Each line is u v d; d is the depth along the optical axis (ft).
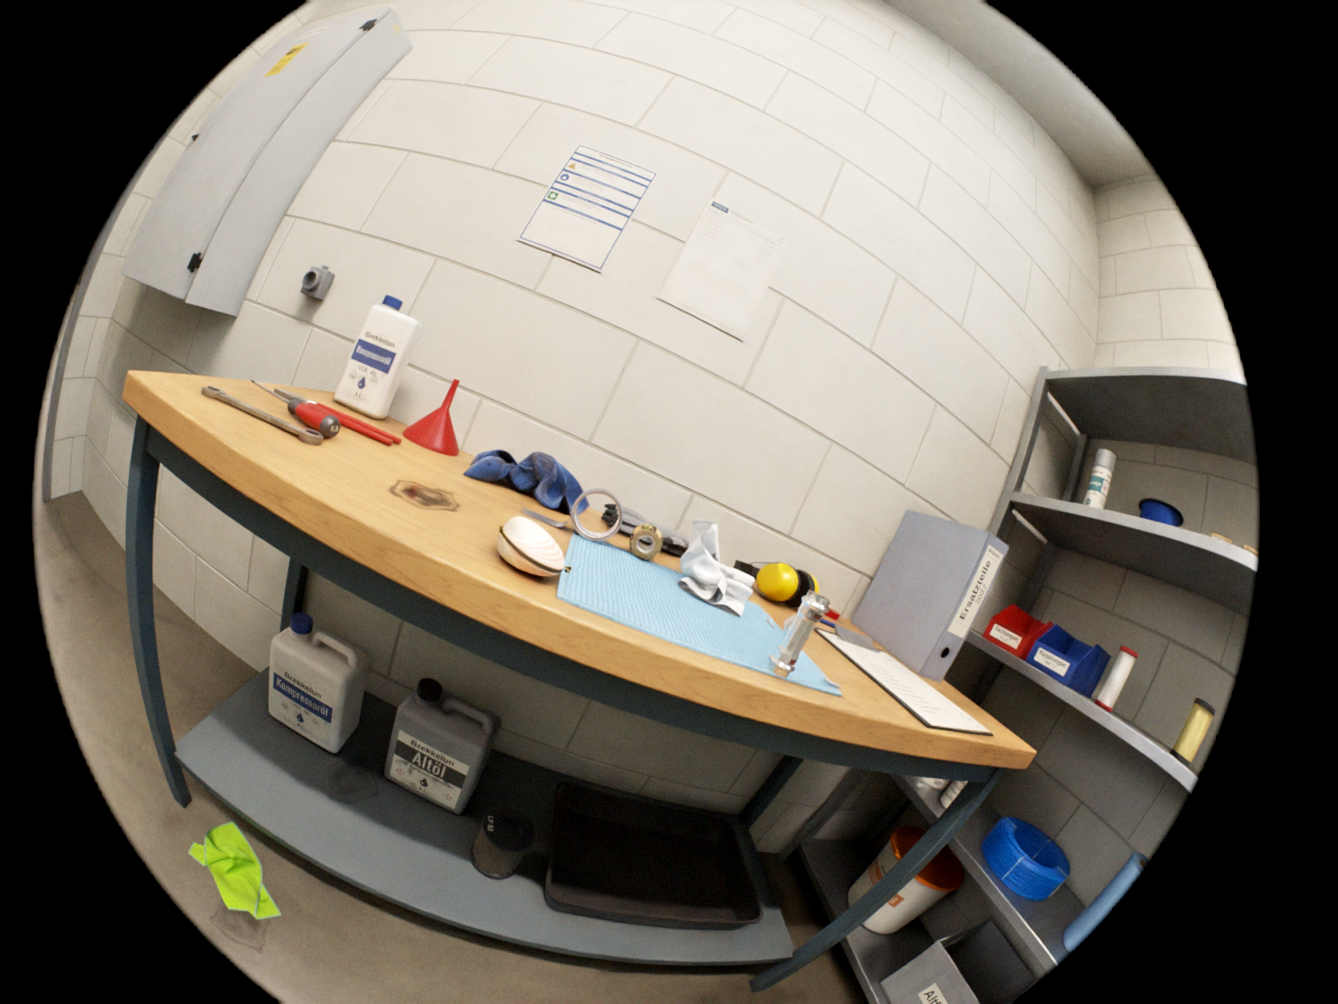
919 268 2.922
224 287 2.089
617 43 2.321
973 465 3.269
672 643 1.276
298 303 2.500
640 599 1.519
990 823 2.441
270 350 2.531
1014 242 2.940
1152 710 1.577
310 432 1.400
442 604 1.102
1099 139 1.733
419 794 2.334
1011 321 3.080
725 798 3.601
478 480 2.185
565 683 1.278
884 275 2.909
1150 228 1.805
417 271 2.592
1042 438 3.325
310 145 2.017
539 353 2.797
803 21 2.326
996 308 3.044
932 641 2.360
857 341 2.985
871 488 3.193
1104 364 3.096
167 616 2.522
